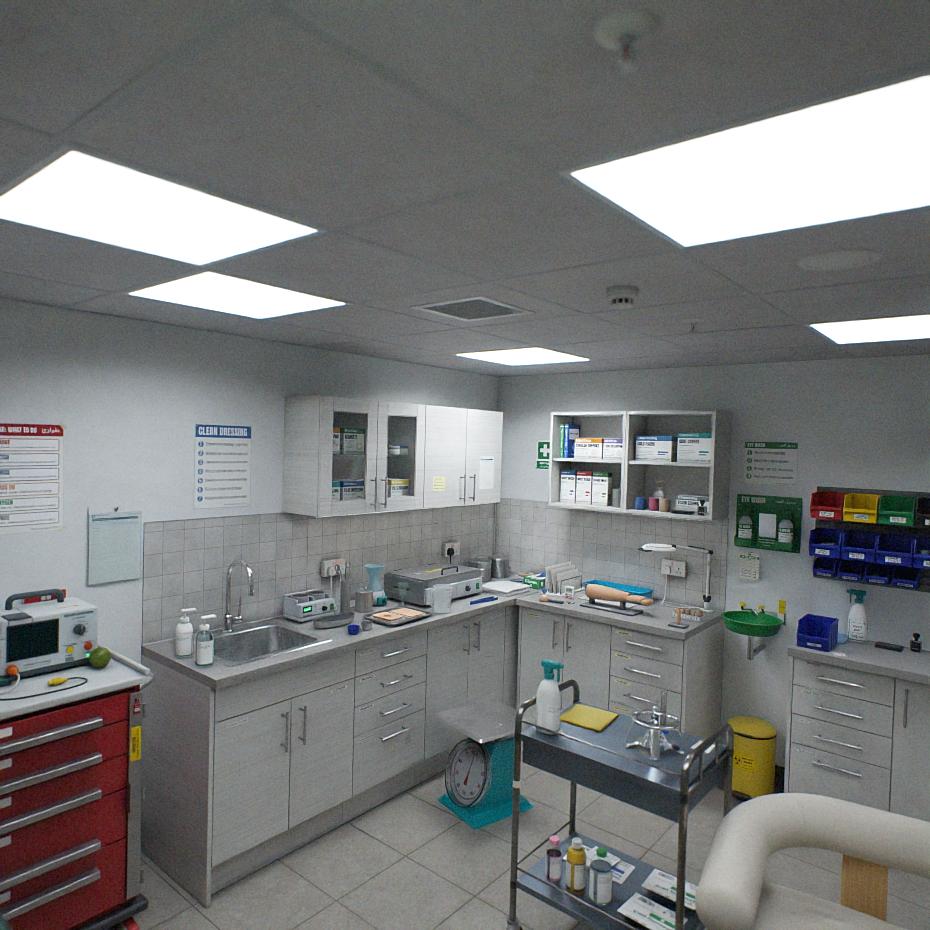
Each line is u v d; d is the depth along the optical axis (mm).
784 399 3680
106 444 2833
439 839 3128
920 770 2946
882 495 3338
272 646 3339
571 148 1127
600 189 1301
